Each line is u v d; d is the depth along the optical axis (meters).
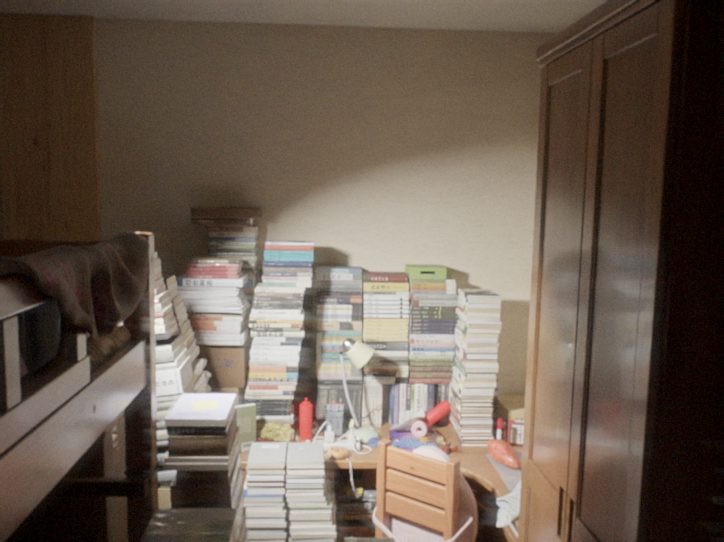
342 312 3.075
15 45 2.956
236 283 2.801
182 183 3.117
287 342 2.877
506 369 3.314
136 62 3.042
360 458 2.753
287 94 3.098
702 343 1.279
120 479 1.731
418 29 3.097
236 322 2.865
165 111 3.075
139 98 3.061
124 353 1.532
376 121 3.135
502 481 2.551
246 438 2.792
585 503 1.605
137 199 3.114
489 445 2.761
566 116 1.757
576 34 1.640
